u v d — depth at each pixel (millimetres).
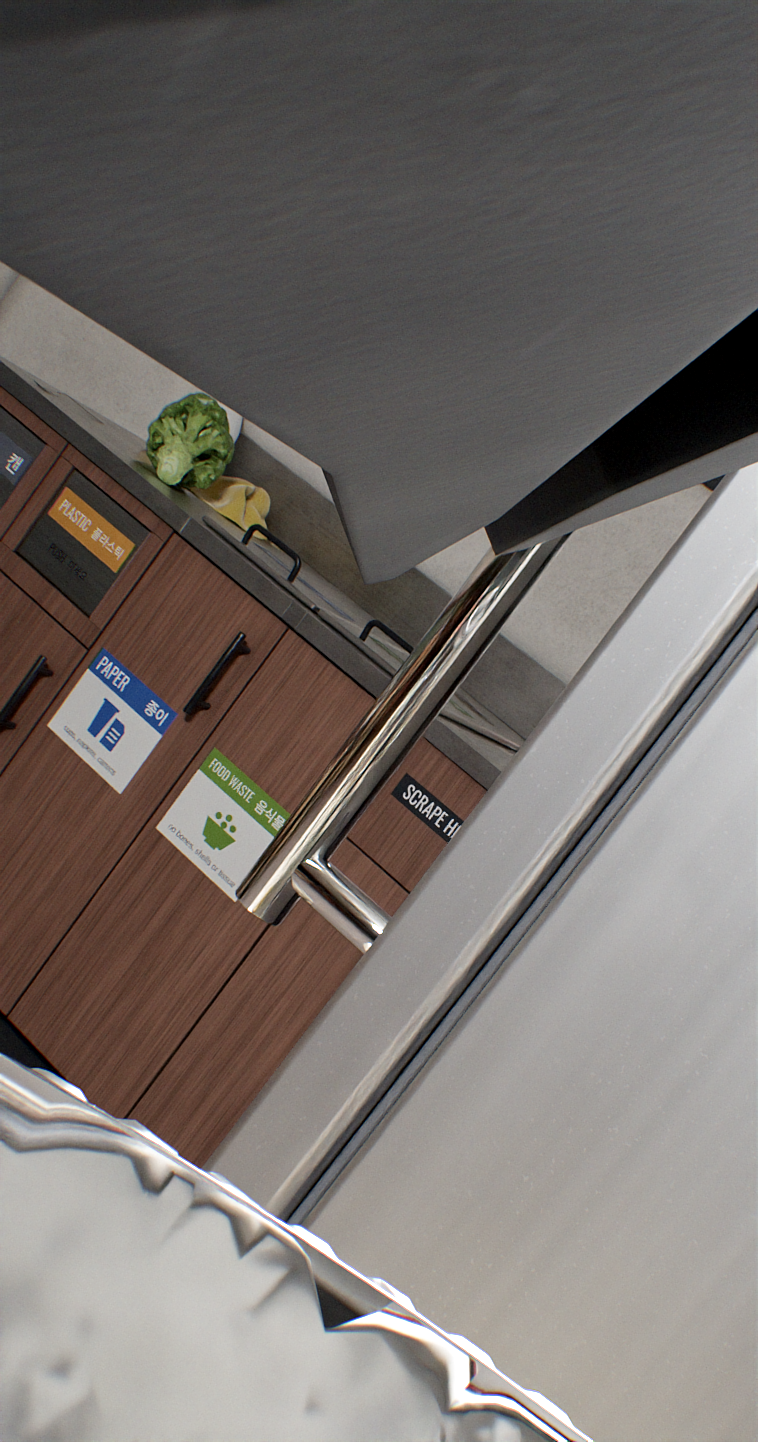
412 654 385
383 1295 165
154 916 2883
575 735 354
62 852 2964
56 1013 2923
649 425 85
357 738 386
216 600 2928
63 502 3073
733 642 351
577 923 347
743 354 78
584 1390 333
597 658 355
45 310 3924
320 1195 365
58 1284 161
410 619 3463
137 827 2919
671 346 54
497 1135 347
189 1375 163
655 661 351
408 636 3459
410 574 3477
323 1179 365
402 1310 165
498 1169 346
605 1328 333
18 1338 161
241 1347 164
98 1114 159
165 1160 161
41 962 2948
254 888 389
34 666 2985
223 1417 164
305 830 387
